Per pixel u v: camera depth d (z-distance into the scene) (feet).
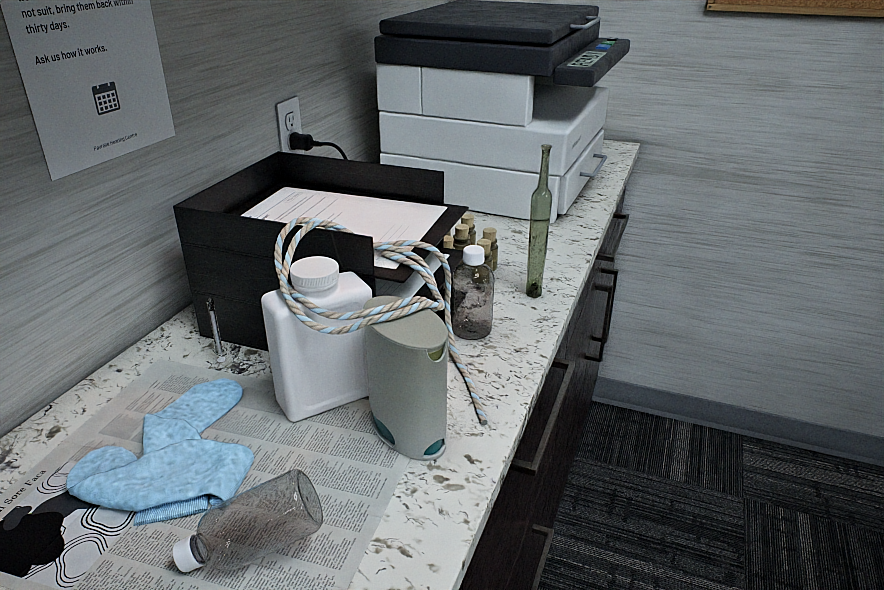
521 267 3.842
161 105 3.061
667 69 5.682
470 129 4.295
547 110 4.508
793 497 6.262
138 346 3.130
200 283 3.035
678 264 6.450
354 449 2.519
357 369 2.691
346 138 4.763
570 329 4.159
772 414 6.818
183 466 2.365
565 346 4.078
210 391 2.776
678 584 5.442
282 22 3.810
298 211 3.247
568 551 5.727
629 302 6.828
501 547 3.166
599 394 7.477
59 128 2.591
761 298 6.308
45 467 2.437
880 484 6.406
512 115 4.141
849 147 5.456
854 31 5.082
